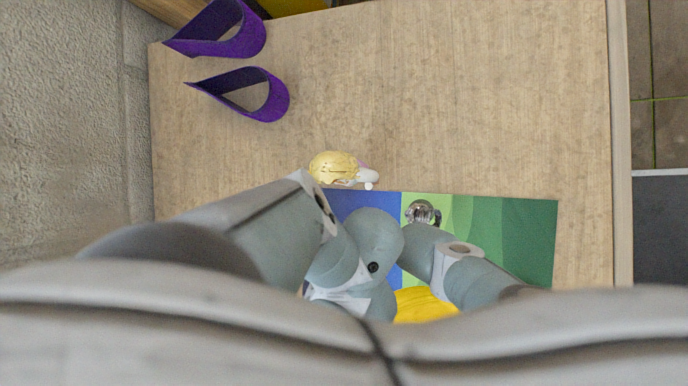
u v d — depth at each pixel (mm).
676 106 1009
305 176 77
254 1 720
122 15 406
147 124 438
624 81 298
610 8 299
